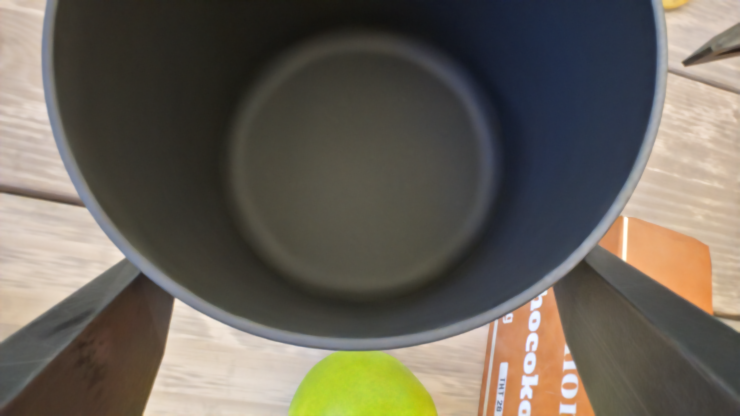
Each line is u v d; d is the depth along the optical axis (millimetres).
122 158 88
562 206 94
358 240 146
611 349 86
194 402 274
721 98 465
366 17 148
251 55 141
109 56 89
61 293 270
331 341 69
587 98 98
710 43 124
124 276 88
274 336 69
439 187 149
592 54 96
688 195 421
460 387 319
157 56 105
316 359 298
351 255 146
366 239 146
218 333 287
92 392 78
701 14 489
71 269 274
